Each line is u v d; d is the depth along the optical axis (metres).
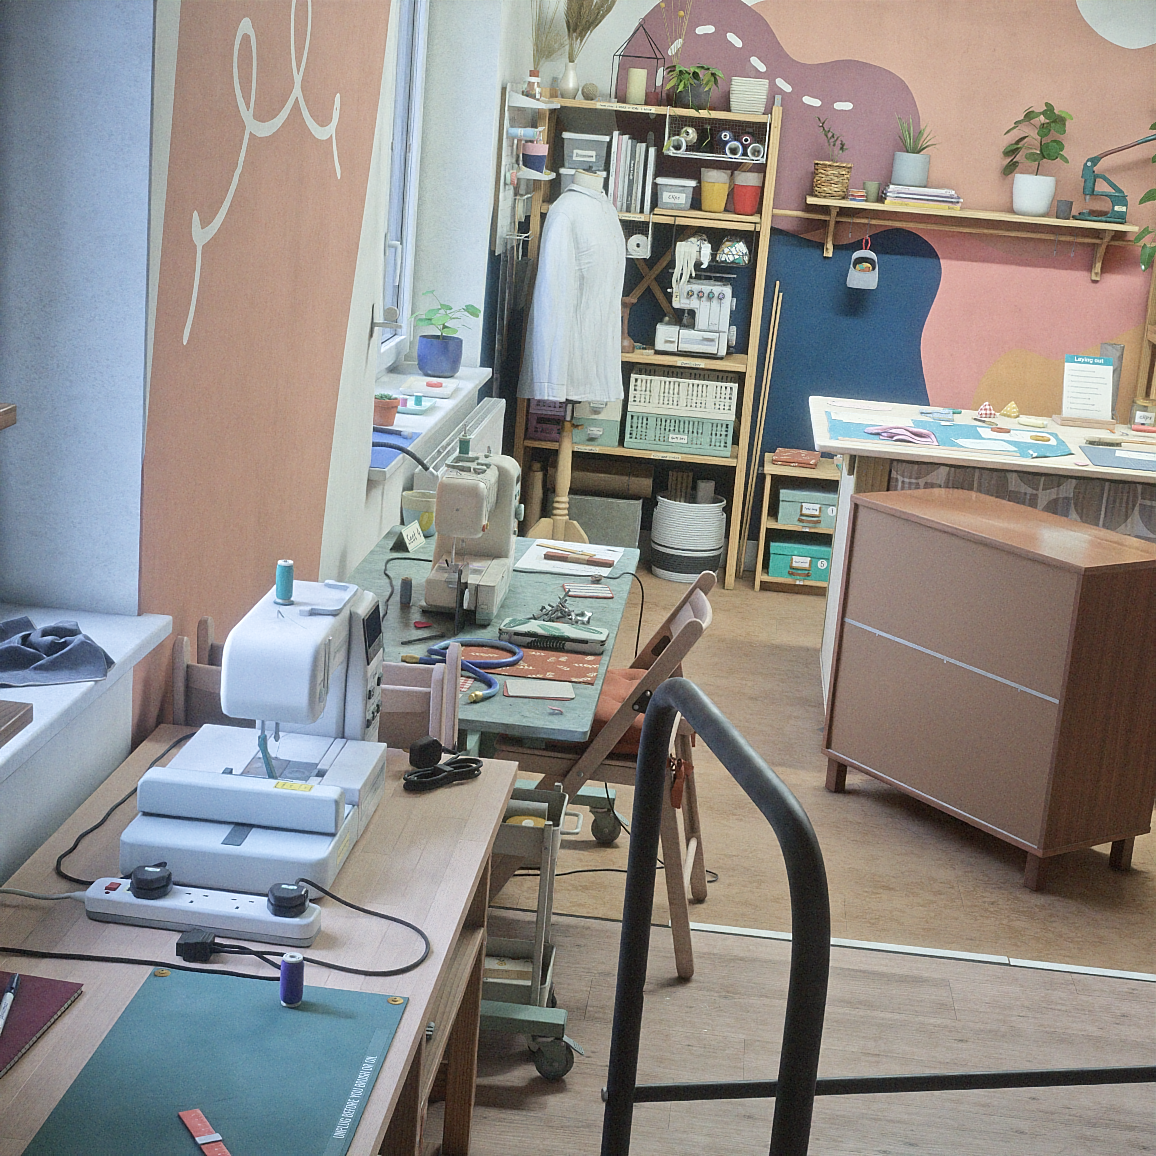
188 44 2.961
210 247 3.195
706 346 7.223
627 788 5.181
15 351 2.928
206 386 3.255
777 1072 3.724
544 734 3.308
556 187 7.429
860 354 7.468
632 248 7.149
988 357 7.424
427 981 2.296
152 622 2.984
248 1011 2.182
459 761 2.995
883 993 4.095
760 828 4.972
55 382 2.933
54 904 2.420
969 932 4.438
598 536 7.408
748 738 5.668
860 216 7.345
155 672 3.124
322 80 3.873
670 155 7.360
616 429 7.289
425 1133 3.408
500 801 2.890
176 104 2.932
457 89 6.378
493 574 3.940
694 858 4.467
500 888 4.093
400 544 4.504
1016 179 7.124
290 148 3.668
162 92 2.858
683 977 4.087
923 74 7.201
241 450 3.530
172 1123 1.940
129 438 2.943
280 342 3.744
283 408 3.824
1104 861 4.937
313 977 2.282
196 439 3.227
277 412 3.777
